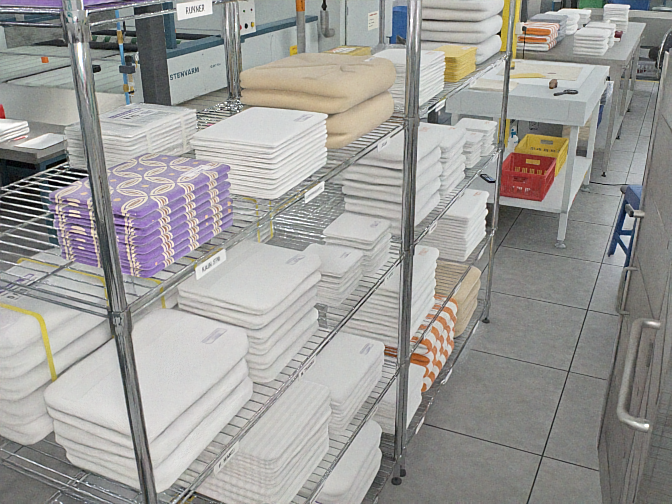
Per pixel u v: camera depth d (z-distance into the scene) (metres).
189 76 4.751
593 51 5.208
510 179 4.330
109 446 1.185
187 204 1.135
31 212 4.900
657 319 1.483
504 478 2.504
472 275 3.216
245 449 1.615
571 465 2.557
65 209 1.083
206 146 1.403
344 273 1.779
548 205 4.248
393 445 2.496
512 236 4.442
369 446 2.227
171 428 1.219
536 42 5.380
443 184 2.485
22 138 4.341
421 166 2.198
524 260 4.126
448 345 2.985
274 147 1.353
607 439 2.145
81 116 0.867
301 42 5.723
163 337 1.375
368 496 2.434
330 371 2.022
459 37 2.644
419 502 2.405
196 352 1.322
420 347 2.693
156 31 1.875
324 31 6.126
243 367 1.404
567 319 3.508
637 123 6.936
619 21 6.303
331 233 1.959
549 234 4.466
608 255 4.165
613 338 3.341
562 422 2.782
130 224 1.042
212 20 6.879
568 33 6.162
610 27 5.498
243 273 1.532
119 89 4.747
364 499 2.421
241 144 1.367
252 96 1.698
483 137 2.944
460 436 2.716
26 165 5.321
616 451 1.959
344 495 2.070
